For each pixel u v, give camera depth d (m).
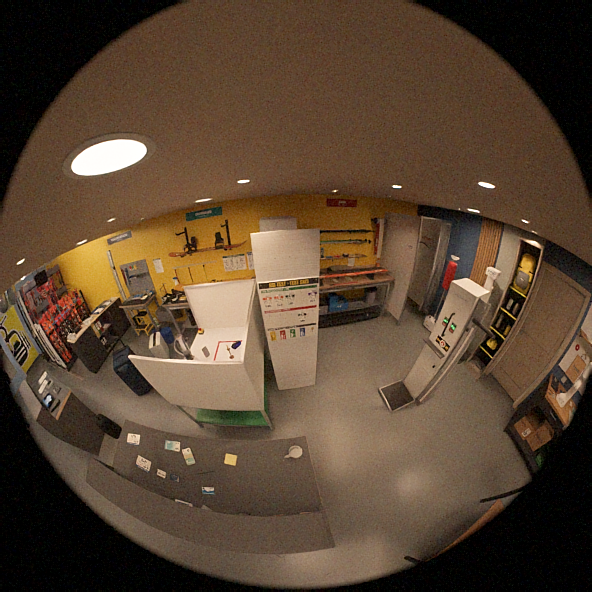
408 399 1.606
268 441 0.823
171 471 0.455
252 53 0.057
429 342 1.450
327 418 1.623
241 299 2.014
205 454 0.662
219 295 1.950
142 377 1.612
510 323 1.086
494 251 1.425
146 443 0.568
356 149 0.394
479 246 1.699
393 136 0.257
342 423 1.539
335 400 1.841
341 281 2.899
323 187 1.591
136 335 2.775
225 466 0.614
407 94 0.102
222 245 2.695
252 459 0.691
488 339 1.543
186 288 1.846
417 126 0.180
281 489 0.509
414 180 0.696
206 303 1.972
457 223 2.094
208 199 1.637
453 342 1.150
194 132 0.208
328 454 1.206
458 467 0.526
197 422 1.330
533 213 0.234
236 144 0.327
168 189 0.631
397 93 0.107
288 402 1.856
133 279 2.661
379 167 0.576
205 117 0.169
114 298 2.598
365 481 0.841
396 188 1.159
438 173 0.441
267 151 0.420
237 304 2.036
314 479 0.570
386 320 3.209
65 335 1.342
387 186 1.127
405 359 2.263
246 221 2.705
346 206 2.842
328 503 0.675
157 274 2.766
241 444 0.784
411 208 3.013
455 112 0.089
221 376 0.916
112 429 0.769
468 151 0.180
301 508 0.385
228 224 2.670
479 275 1.767
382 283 2.958
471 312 0.976
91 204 0.281
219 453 0.694
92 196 0.232
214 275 3.015
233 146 0.337
